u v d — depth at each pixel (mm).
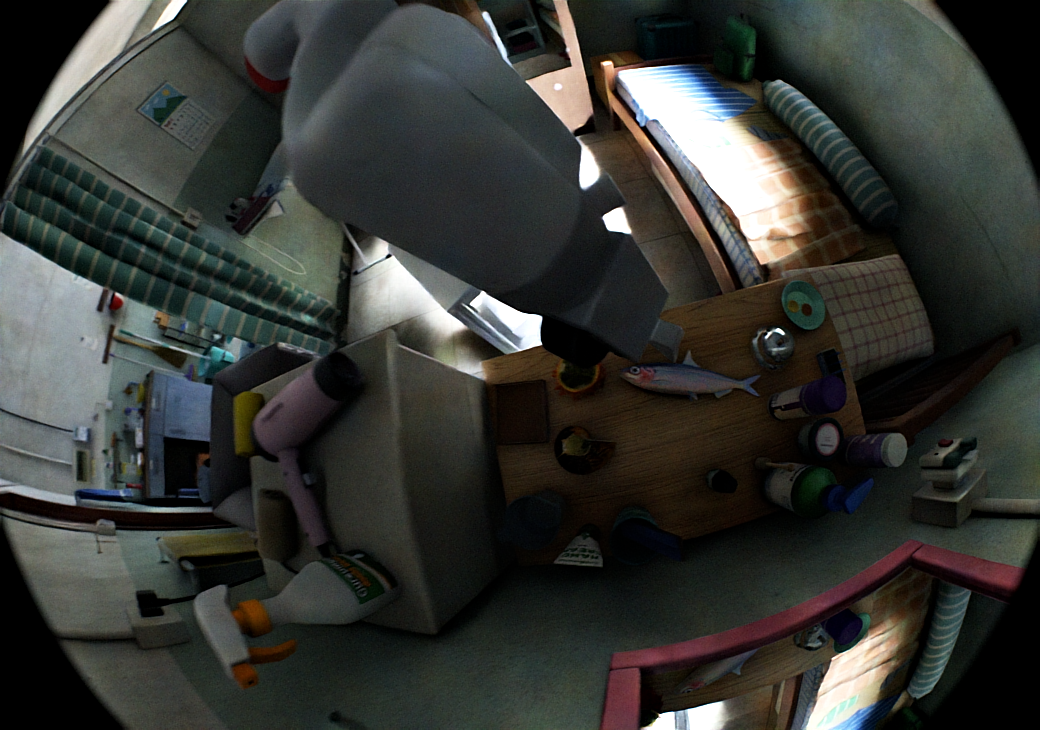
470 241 108
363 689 170
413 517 316
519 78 94
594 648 230
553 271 133
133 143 426
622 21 1202
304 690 145
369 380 369
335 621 200
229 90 884
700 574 322
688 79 1021
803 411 319
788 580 216
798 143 796
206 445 2120
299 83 136
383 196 84
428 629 268
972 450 88
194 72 602
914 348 445
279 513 323
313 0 107
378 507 323
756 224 789
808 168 745
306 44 120
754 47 724
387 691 173
